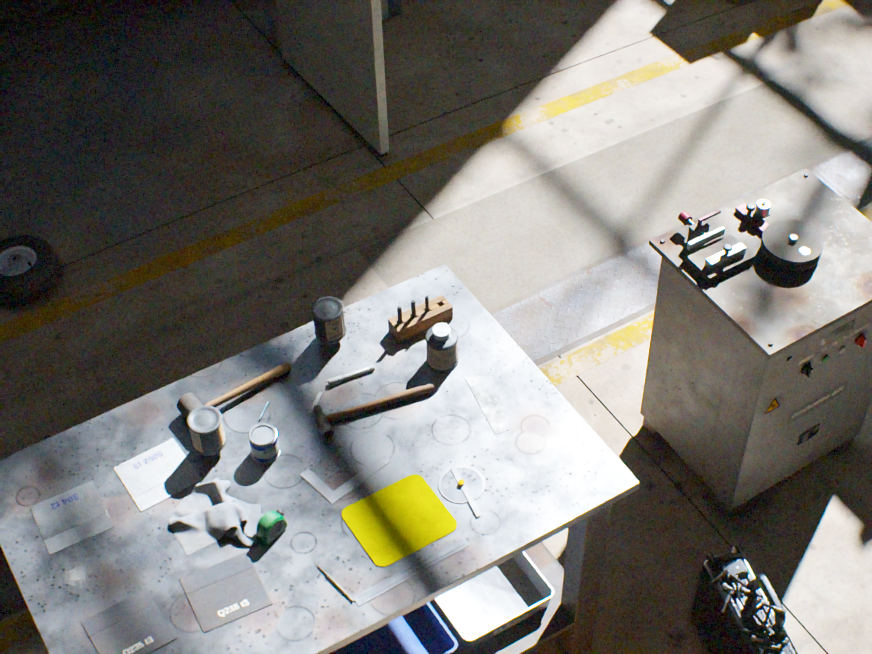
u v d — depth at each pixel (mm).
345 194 5436
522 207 5358
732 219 4004
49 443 3454
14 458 3419
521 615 3735
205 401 3549
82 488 3346
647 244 5191
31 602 3106
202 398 3556
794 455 4224
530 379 3582
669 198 5384
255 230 5295
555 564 3909
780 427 4025
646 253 5156
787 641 3542
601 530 3477
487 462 3388
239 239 5260
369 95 5406
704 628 3892
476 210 5350
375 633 3753
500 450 3415
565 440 3433
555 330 4877
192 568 3175
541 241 5215
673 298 4014
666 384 4267
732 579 3697
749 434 3935
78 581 3149
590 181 5465
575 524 3474
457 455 3406
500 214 5331
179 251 5219
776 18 6323
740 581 3670
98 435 3471
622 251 5166
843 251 3898
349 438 3452
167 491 3336
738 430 3977
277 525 3205
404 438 3449
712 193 5402
